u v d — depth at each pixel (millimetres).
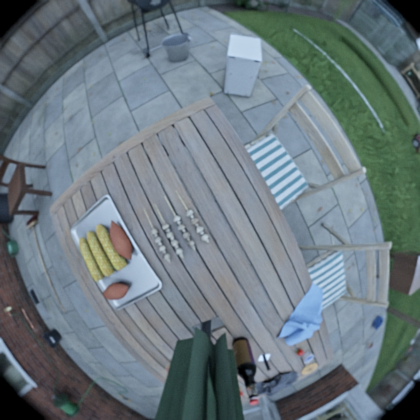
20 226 1244
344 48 1373
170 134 528
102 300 504
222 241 515
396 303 1200
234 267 512
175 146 526
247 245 514
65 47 906
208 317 504
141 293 505
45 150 1282
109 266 473
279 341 499
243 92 1239
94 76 1318
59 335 1151
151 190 521
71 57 1176
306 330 445
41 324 1096
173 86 1300
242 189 521
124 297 504
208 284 510
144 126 1283
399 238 1212
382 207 1222
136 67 1316
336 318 1213
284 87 1304
